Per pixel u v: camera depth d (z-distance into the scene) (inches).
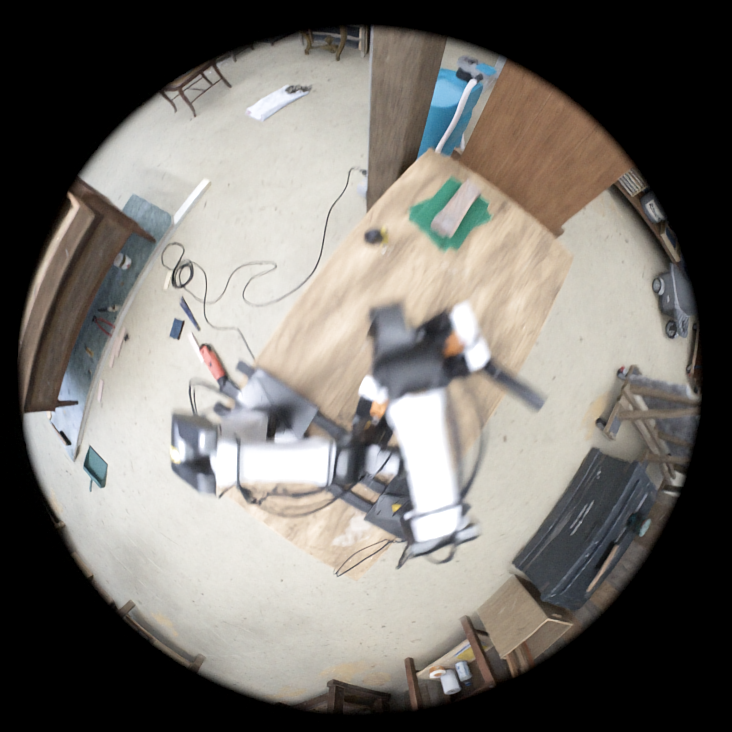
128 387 60.54
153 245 58.53
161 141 62.23
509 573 59.47
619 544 39.28
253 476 15.86
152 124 62.57
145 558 59.47
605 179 22.85
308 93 62.35
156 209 58.77
